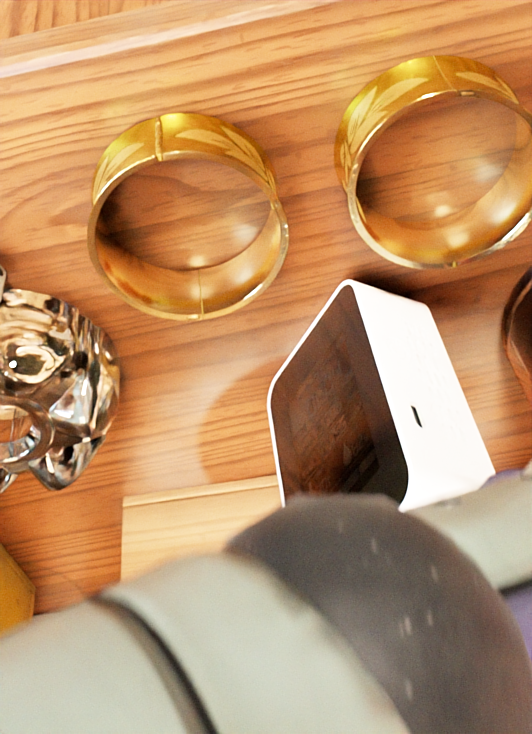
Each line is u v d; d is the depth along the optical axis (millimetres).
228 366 317
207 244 288
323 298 303
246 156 256
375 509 55
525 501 61
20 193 273
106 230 277
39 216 278
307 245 290
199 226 284
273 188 262
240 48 252
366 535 51
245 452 342
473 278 301
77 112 260
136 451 338
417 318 287
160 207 279
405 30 251
